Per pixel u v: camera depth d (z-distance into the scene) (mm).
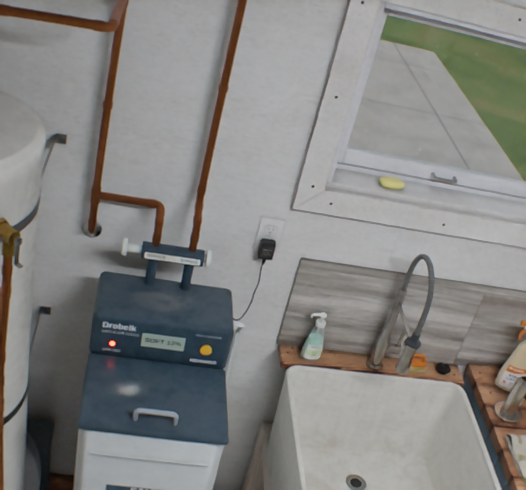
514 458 2320
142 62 1967
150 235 2254
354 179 2289
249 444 2781
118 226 2224
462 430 2503
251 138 2125
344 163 2333
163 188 2175
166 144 2103
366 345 2572
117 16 1626
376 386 2537
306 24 1967
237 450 2791
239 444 2775
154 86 2007
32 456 2401
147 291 2162
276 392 2654
